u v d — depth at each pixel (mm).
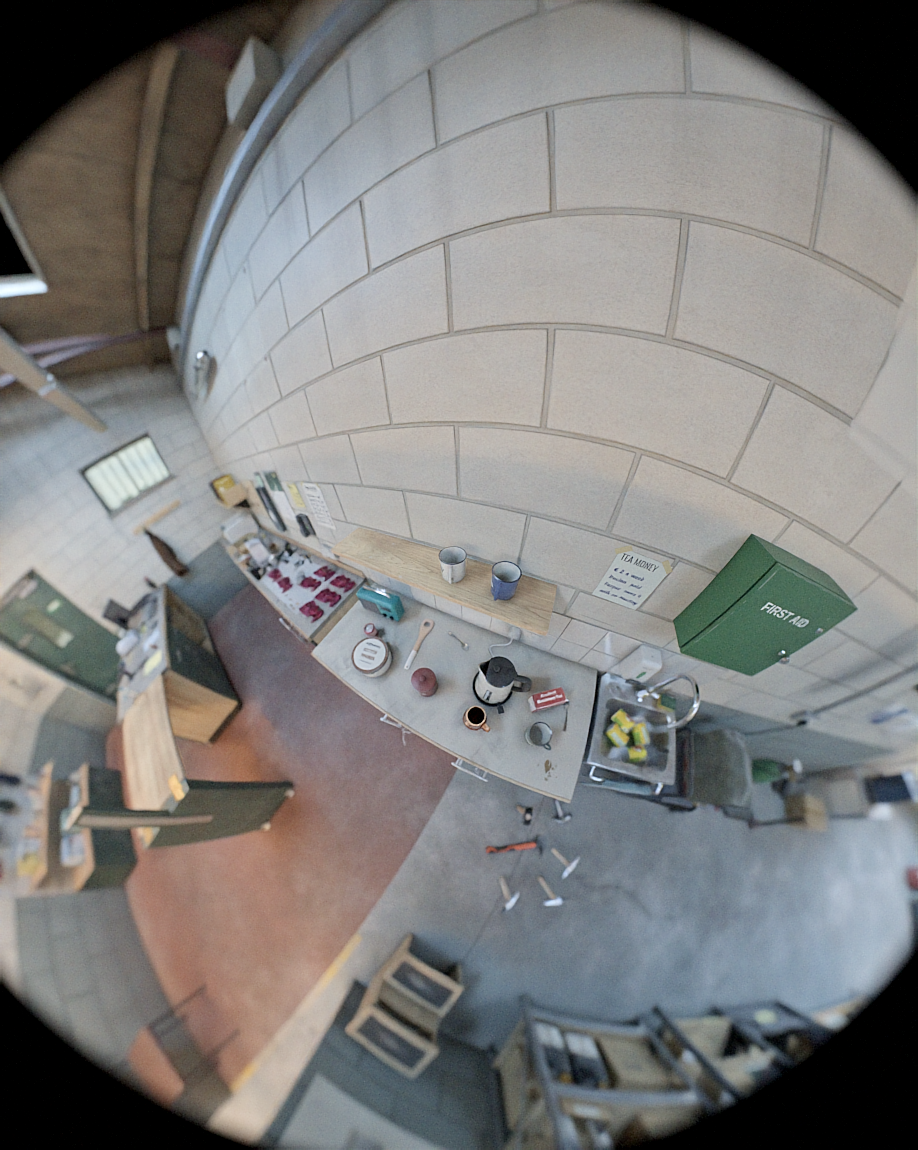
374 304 314
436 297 273
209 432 1356
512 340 294
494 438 468
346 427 641
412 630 1078
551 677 840
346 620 1140
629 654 668
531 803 959
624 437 317
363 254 215
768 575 182
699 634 353
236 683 1597
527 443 438
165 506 1409
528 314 244
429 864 713
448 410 466
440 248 187
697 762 495
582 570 581
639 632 593
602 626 671
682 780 526
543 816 880
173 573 1645
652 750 589
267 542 1841
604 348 228
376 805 999
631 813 734
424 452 586
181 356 662
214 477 1885
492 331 295
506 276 202
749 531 236
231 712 1316
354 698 1597
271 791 830
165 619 1157
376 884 593
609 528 463
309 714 1467
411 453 608
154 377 761
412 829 888
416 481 675
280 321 396
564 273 162
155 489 1252
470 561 775
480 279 221
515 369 335
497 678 667
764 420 122
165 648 914
